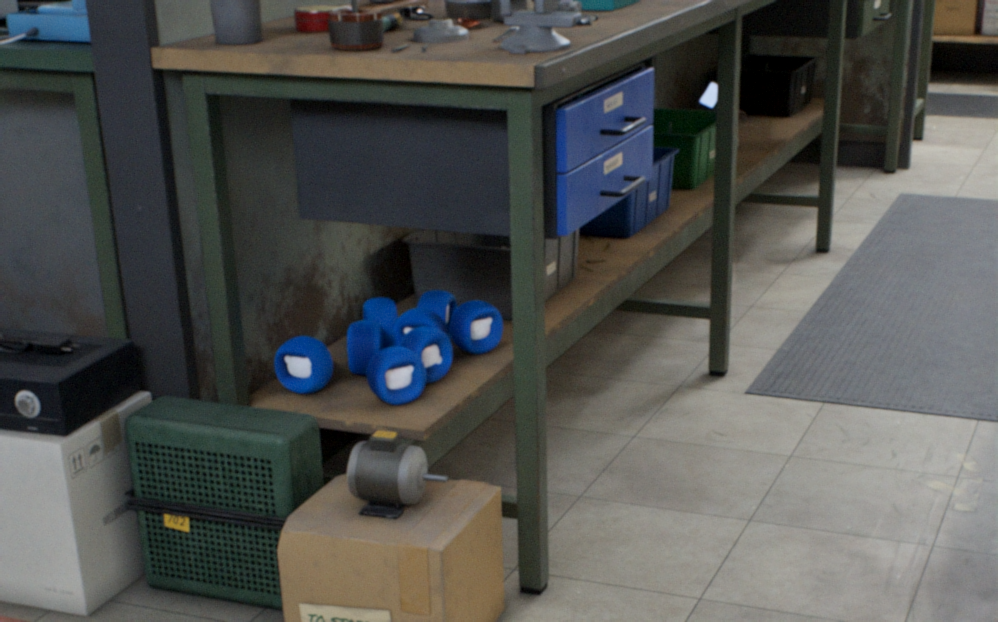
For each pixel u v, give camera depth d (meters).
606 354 3.697
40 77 2.494
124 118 2.429
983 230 4.739
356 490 2.309
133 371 2.563
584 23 2.267
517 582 2.602
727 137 3.312
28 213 2.732
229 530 2.482
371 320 2.880
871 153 5.590
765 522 2.812
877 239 4.648
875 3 4.572
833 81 4.318
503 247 3.326
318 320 2.986
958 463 3.057
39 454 2.402
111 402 2.511
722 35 3.230
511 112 2.234
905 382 3.481
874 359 3.633
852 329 3.846
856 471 3.025
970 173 5.501
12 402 2.405
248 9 2.372
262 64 2.310
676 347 3.740
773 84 5.094
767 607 2.511
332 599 2.305
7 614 2.516
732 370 3.581
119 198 2.492
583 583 2.596
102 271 2.602
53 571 2.490
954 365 3.588
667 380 3.523
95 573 2.511
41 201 2.711
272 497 2.426
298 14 2.511
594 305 3.345
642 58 2.672
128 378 2.551
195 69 2.353
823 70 5.532
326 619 2.321
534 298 2.340
